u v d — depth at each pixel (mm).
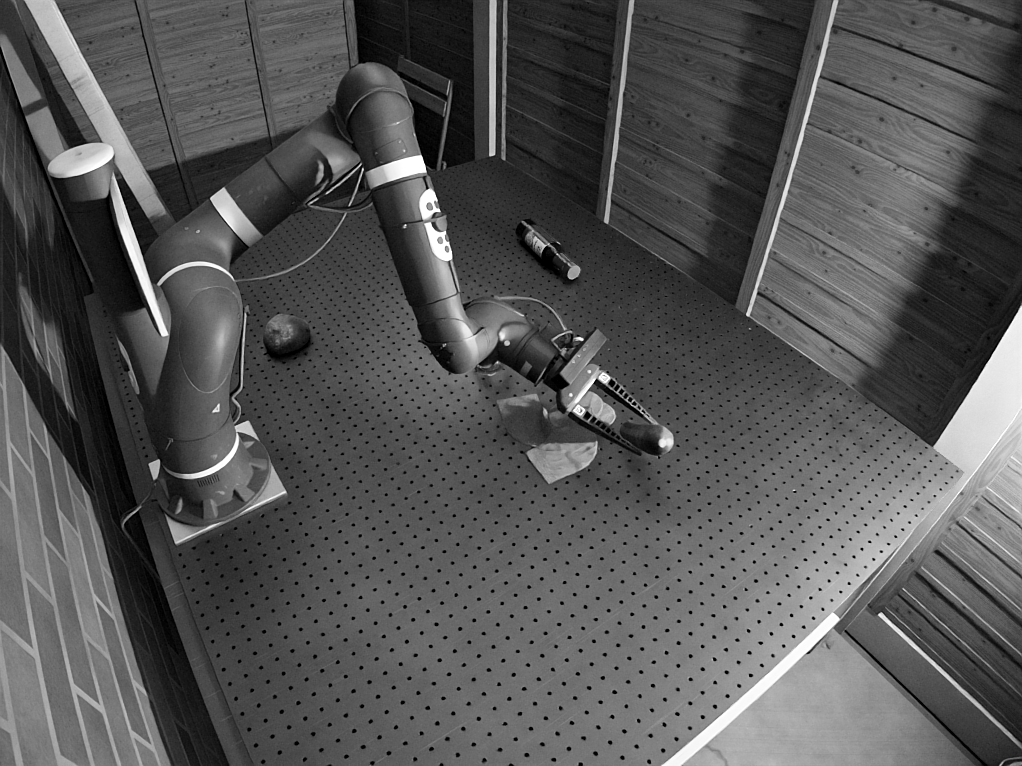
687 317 1467
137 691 813
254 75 2591
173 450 952
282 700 835
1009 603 1243
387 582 979
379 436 1196
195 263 914
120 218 665
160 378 882
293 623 920
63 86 2161
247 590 957
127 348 841
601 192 1914
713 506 1082
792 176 1358
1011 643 1267
